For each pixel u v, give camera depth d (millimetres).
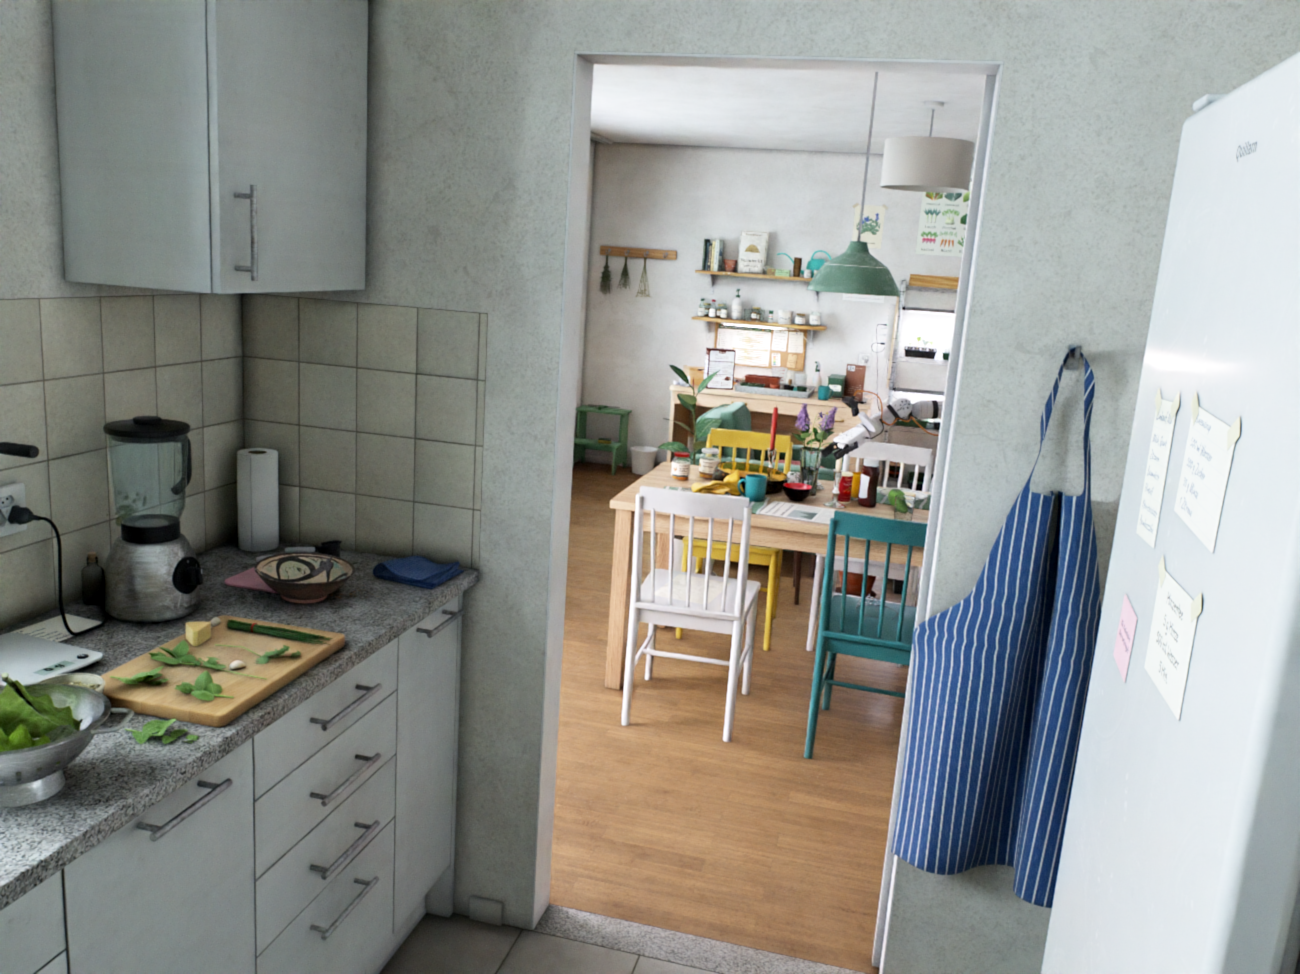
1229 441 885
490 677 2529
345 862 2085
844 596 3536
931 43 2027
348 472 2518
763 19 2093
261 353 2515
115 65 1866
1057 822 2113
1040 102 1999
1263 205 878
